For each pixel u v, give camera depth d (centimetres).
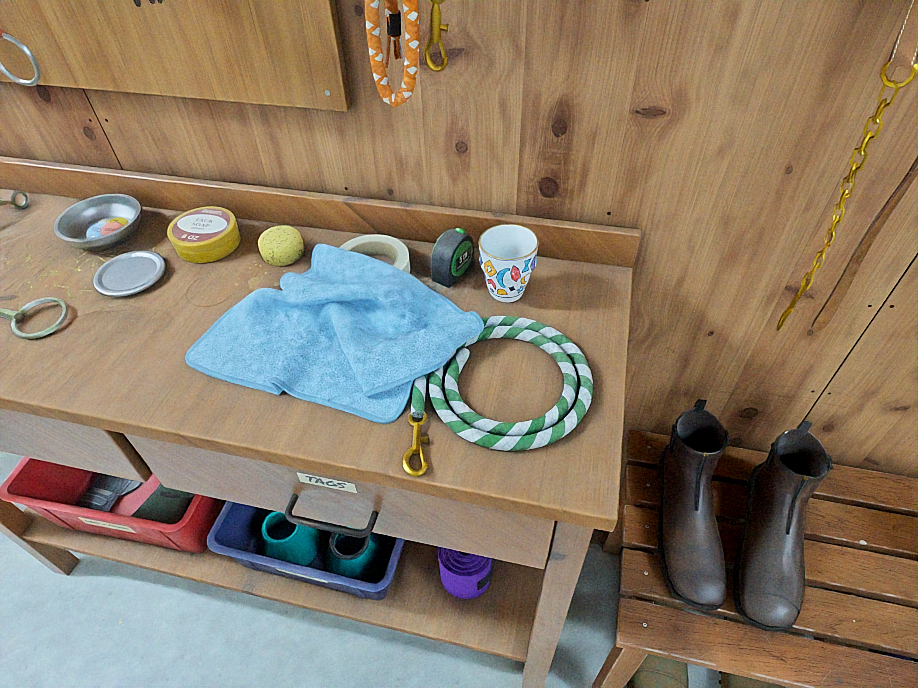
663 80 71.4
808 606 95.9
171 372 77.4
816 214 79.0
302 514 82.1
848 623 94.0
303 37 75.7
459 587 117.5
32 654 137.5
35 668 135.4
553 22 69.6
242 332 80.8
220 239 90.8
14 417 80.8
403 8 72.3
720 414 111.8
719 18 65.4
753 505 102.6
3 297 88.2
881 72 59.2
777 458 96.3
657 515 107.2
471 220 89.2
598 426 69.9
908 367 93.8
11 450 90.1
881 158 72.0
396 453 68.2
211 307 85.5
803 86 68.3
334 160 90.5
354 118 84.6
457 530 74.4
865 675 89.1
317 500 77.6
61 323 83.1
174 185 97.9
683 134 75.5
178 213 101.6
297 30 75.2
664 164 79.0
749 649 91.9
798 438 100.1
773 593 92.4
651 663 126.2
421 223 91.8
